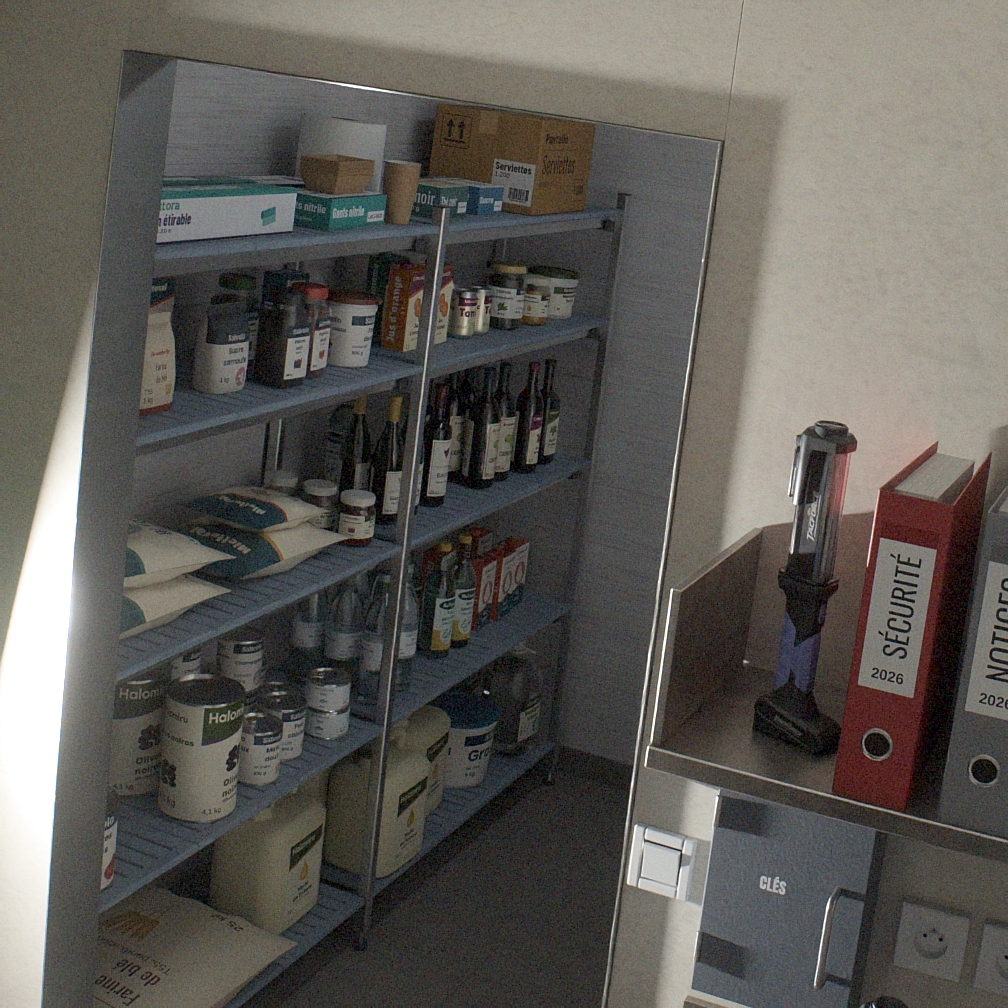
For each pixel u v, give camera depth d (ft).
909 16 6.074
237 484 11.668
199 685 9.959
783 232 6.233
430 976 11.557
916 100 6.069
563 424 15.472
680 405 15.101
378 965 11.589
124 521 7.616
